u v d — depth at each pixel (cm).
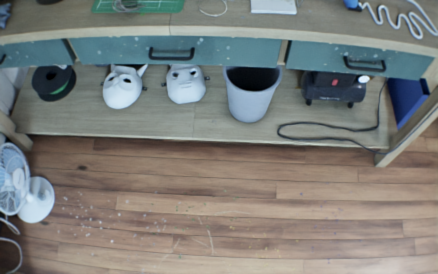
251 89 135.1
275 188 136.6
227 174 139.4
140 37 73.7
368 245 125.5
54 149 145.2
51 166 141.5
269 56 77.8
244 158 142.5
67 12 72.0
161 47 76.7
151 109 133.4
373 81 139.0
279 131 128.6
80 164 141.9
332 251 125.0
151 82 139.1
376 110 132.6
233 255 125.3
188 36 73.0
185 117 131.6
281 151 143.7
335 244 126.2
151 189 136.9
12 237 127.2
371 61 76.0
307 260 123.9
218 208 133.3
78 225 130.3
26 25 71.0
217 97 135.5
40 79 133.7
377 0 73.1
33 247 125.7
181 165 141.3
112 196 135.6
